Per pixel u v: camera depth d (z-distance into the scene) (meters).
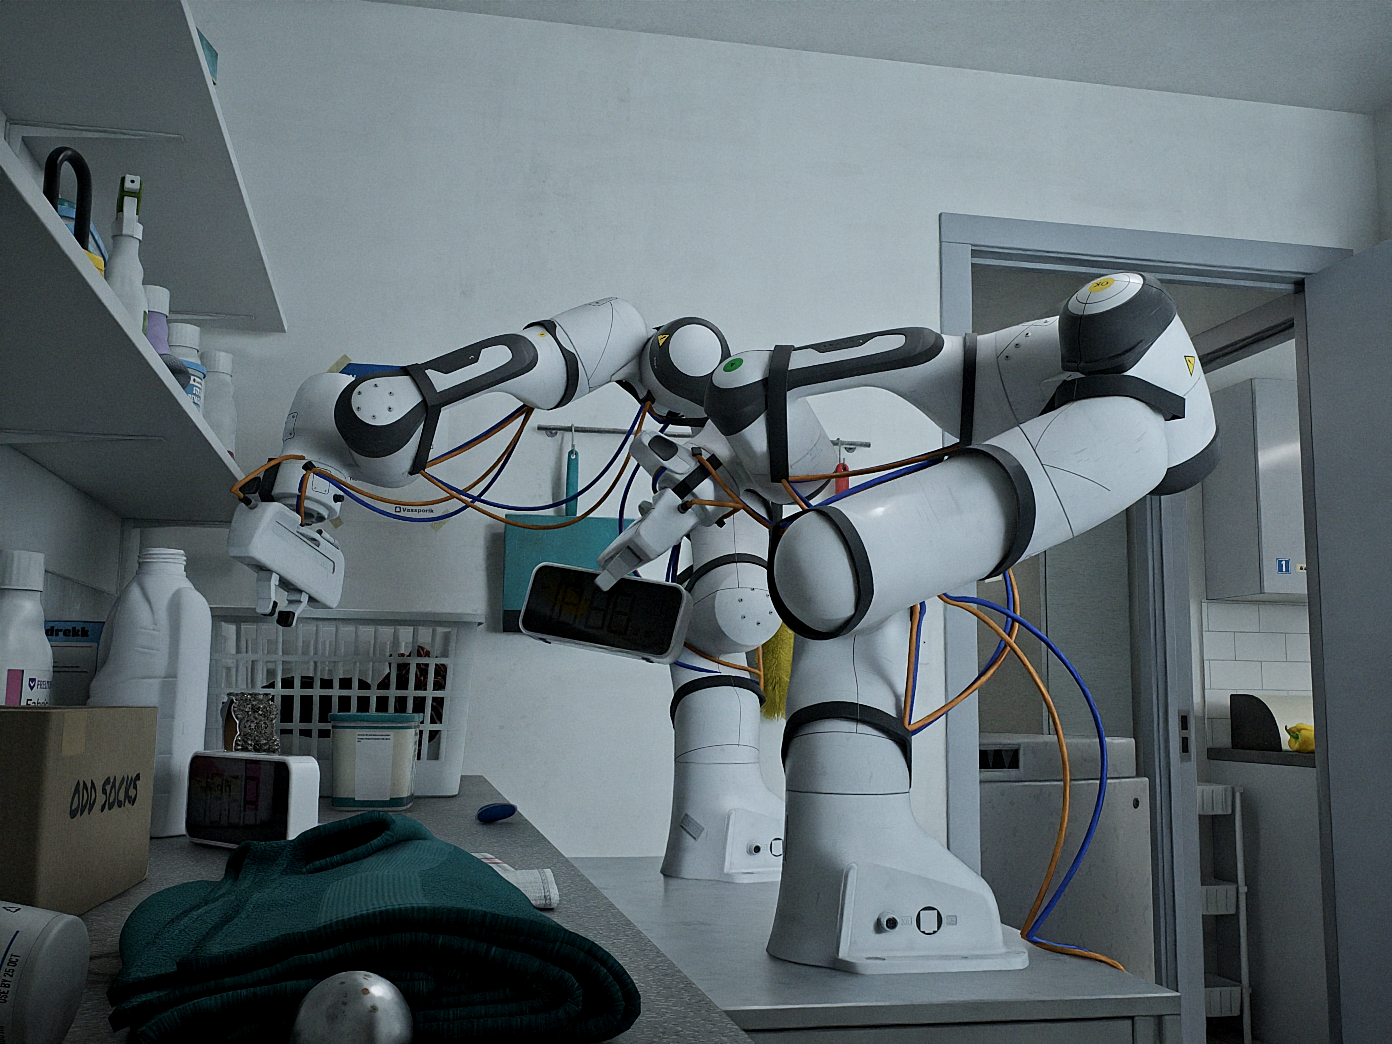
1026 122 2.901
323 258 2.555
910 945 1.133
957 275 2.805
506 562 2.479
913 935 1.135
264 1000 0.502
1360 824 2.743
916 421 2.760
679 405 1.777
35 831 0.774
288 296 2.532
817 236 2.768
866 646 1.231
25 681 1.288
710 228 2.722
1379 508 2.725
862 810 1.153
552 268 2.644
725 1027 0.586
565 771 2.524
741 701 1.717
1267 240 2.987
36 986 0.501
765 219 2.749
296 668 1.867
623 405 2.638
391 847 0.774
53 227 0.869
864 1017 0.990
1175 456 1.235
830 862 1.143
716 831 1.670
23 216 0.834
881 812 1.157
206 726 1.837
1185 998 3.751
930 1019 1.000
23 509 1.687
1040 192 2.886
